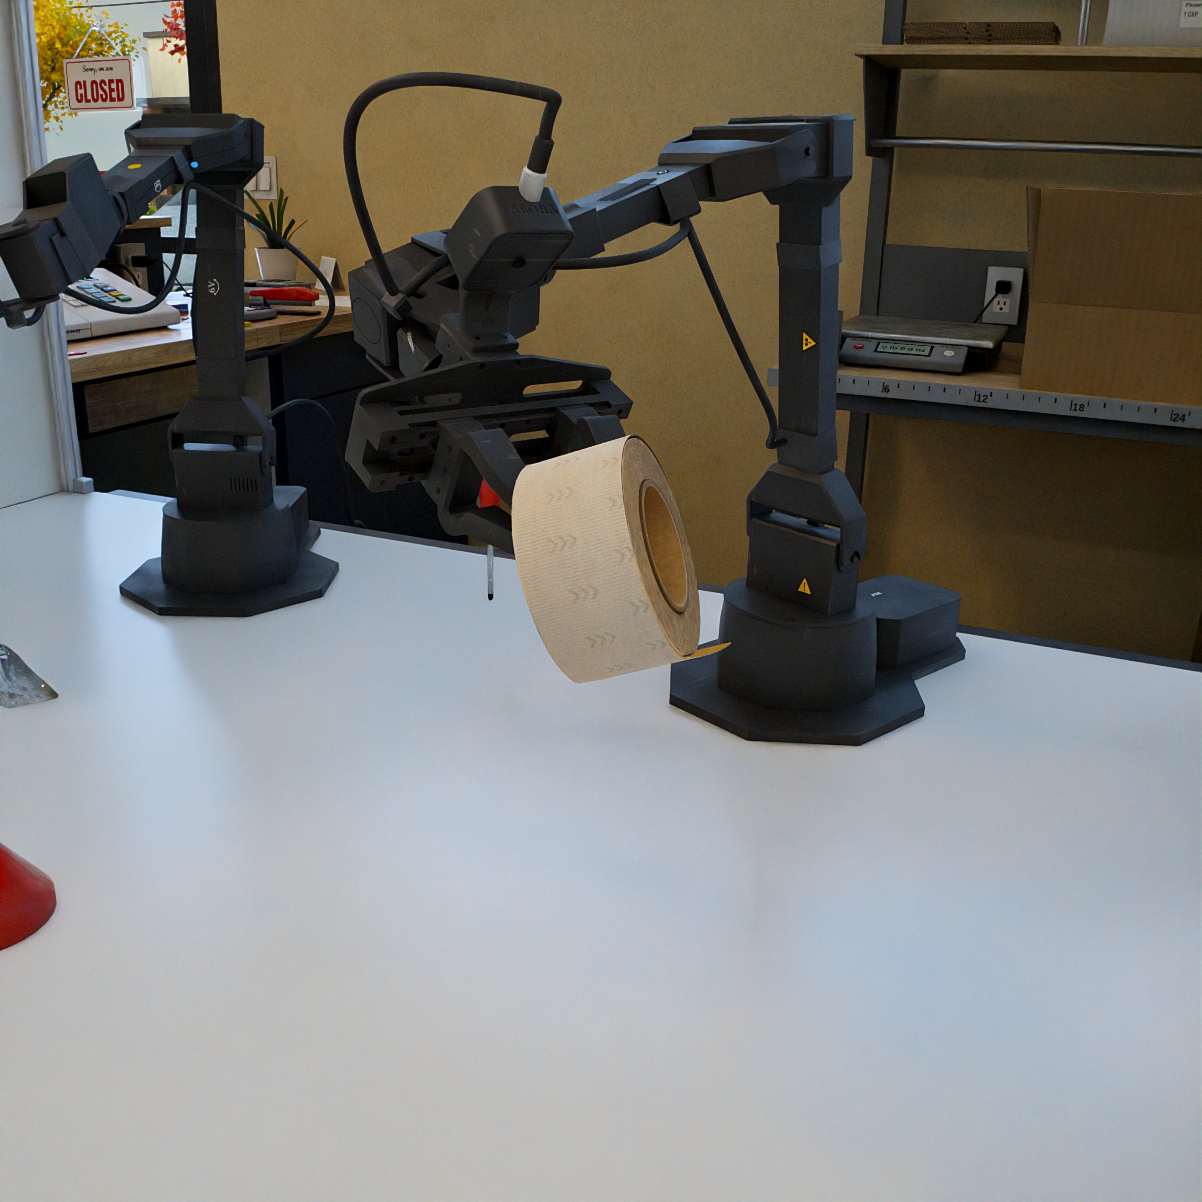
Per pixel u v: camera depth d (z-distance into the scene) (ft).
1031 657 3.480
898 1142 1.682
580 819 2.538
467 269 1.760
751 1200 1.579
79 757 2.738
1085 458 8.554
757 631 2.995
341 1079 1.778
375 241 1.890
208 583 3.732
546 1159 1.641
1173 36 6.643
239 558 3.715
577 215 2.230
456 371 1.821
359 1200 1.561
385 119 9.913
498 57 9.362
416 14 9.518
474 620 3.662
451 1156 1.641
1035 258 5.989
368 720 2.972
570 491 1.522
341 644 3.448
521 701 3.104
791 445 2.961
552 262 1.830
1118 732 3.003
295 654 3.367
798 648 2.961
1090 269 5.912
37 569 4.026
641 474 1.598
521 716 3.017
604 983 2.016
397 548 4.349
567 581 1.498
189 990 1.963
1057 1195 1.589
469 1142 1.667
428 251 2.114
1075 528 8.732
